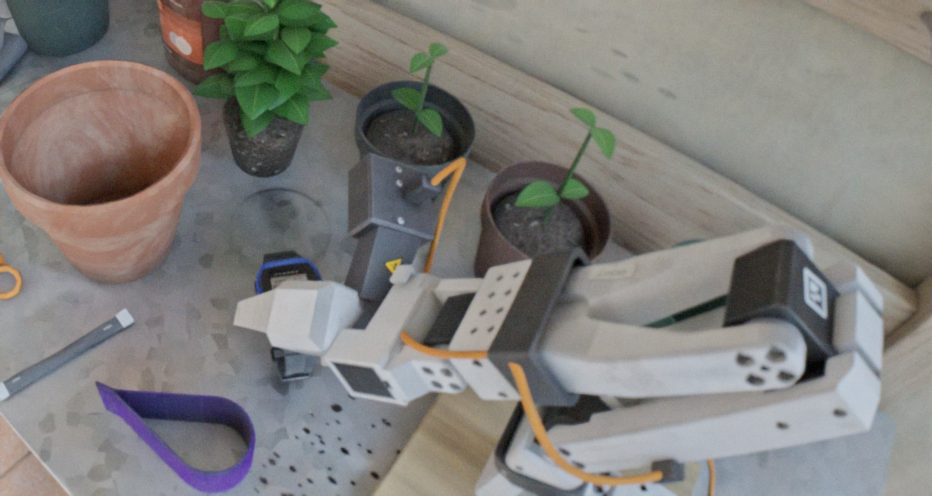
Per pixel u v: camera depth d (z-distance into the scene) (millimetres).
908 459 303
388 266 318
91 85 492
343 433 383
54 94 486
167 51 645
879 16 227
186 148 410
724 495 292
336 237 490
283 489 365
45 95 481
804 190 328
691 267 181
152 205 396
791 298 135
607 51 415
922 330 247
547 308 212
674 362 160
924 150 247
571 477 232
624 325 187
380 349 278
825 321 133
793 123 319
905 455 305
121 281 485
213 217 522
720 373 149
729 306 154
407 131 467
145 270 481
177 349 445
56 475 392
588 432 211
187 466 343
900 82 248
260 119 476
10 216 552
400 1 549
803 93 305
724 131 364
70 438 409
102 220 391
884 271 292
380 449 371
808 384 130
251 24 424
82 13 658
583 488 231
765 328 137
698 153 388
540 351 208
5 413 428
